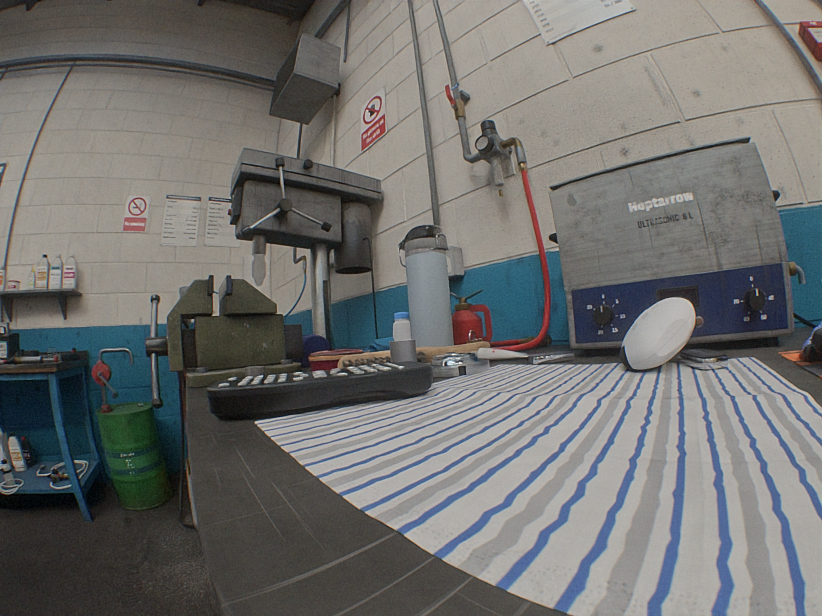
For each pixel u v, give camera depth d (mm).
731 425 89
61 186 1058
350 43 1421
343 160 1411
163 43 1425
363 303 1272
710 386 150
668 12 320
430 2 904
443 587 53
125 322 1492
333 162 1456
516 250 748
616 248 352
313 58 1173
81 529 653
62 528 570
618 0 399
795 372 110
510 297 768
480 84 781
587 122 567
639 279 331
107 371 1154
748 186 203
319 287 983
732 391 127
